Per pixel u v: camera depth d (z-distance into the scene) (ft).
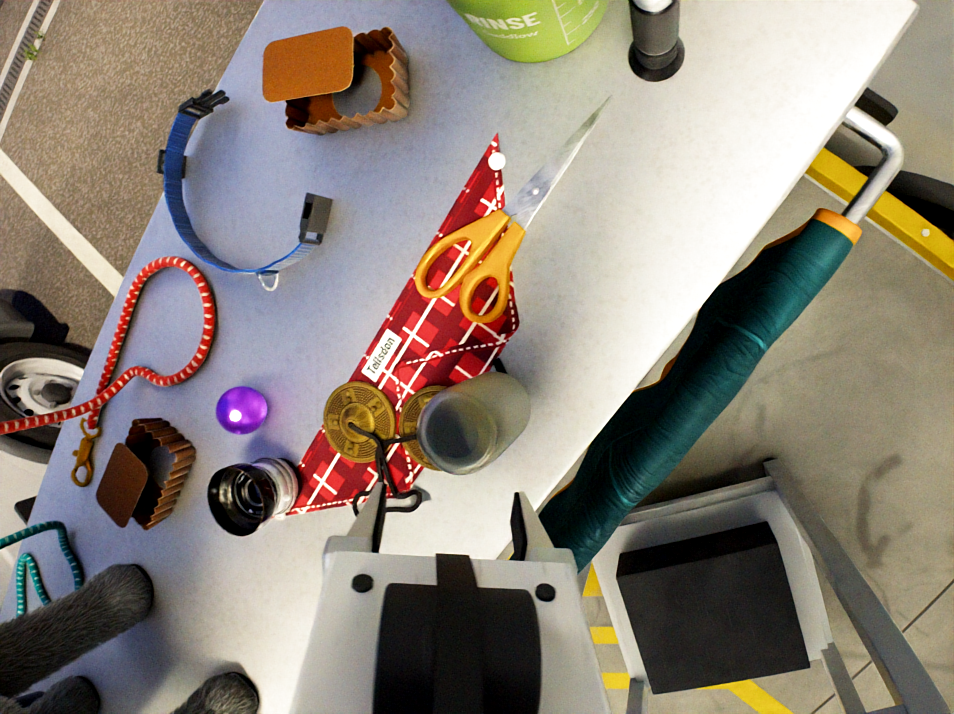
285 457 1.626
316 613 0.474
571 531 1.574
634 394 2.455
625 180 1.277
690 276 1.253
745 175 1.200
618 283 1.302
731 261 1.225
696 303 1.255
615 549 3.511
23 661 1.373
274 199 1.563
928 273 3.257
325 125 1.419
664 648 3.138
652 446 1.467
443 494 1.483
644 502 3.917
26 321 7.259
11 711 1.129
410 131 1.423
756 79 1.173
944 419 3.292
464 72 1.368
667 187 1.251
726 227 1.221
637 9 0.970
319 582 1.631
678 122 1.231
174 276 1.697
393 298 1.478
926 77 2.203
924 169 2.921
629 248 1.288
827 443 3.526
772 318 1.333
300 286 1.560
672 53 1.150
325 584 0.505
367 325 1.508
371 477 1.543
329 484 1.586
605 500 1.521
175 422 1.747
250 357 1.633
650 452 1.466
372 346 1.507
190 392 1.716
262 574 1.694
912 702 1.274
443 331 1.441
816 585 3.206
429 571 0.534
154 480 1.799
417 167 1.426
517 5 1.004
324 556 0.579
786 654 2.933
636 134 1.261
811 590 3.173
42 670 1.429
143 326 1.755
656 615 3.137
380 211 1.467
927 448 3.337
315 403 1.579
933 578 3.370
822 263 1.295
